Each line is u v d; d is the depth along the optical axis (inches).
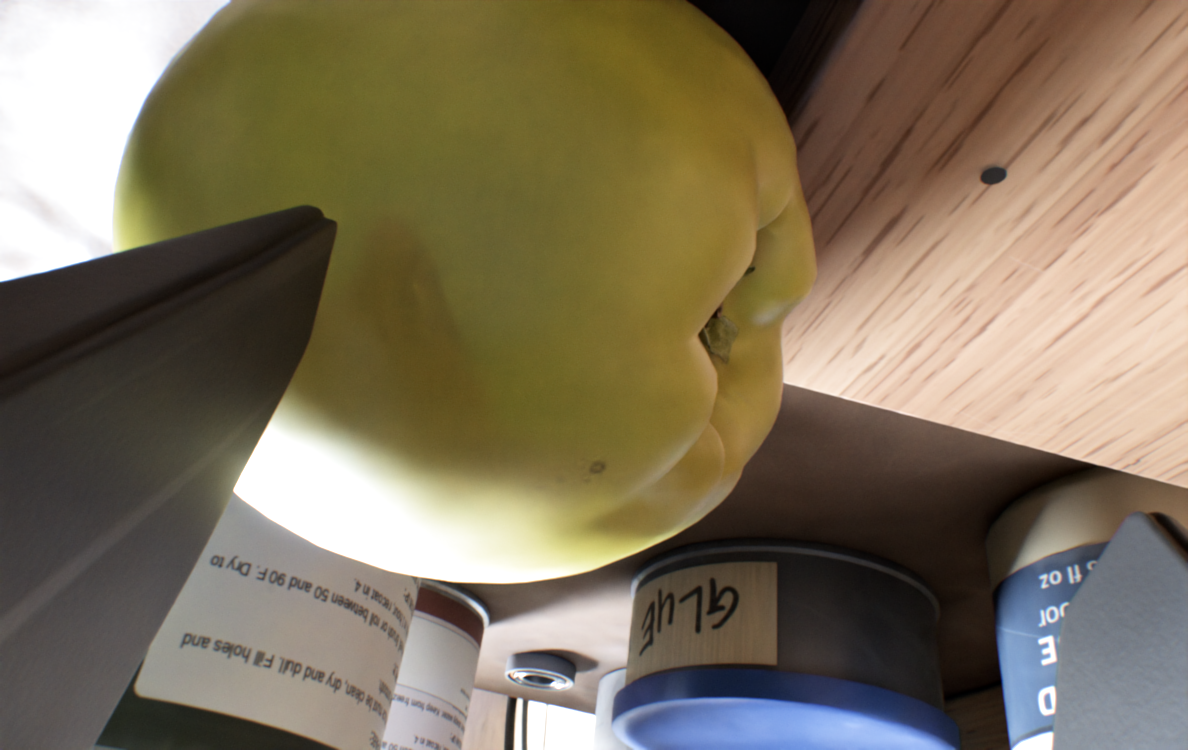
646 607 11.65
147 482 2.14
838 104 4.84
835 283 5.98
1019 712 8.54
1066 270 5.64
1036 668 8.42
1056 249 5.50
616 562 12.21
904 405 7.03
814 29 4.94
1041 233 5.41
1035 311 5.98
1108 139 4.82
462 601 13.64
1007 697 8.87
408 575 8.38
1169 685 2.52
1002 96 4.68
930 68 4.60
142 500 2.15
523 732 36.41
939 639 12.98
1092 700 2.78
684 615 10.97
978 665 13.63
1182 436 6.92
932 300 6.01
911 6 4.34
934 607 11.67
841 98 4.80
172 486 2.28
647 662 11.15
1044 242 5.47
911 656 10.63
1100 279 5.67
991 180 5.11
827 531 10.65
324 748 7.07
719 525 10.89
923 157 5.06
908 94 4.74
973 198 5.26
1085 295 5.80
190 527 2.50
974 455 8.91
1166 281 5.61
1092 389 6.58
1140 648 2.67
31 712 2.02
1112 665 2.75
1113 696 2.70
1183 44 4.33
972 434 8.61
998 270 5.71
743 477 9.85
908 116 4.85
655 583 11.67
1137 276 5.61
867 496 9.85
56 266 8.21
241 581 7.05
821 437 8.98
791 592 10.61
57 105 6.60
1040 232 5.41
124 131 6.72
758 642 10.34
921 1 4.31
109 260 2.00
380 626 7.86
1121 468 7.38
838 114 4.89
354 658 7.50
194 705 6.54
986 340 6.28
